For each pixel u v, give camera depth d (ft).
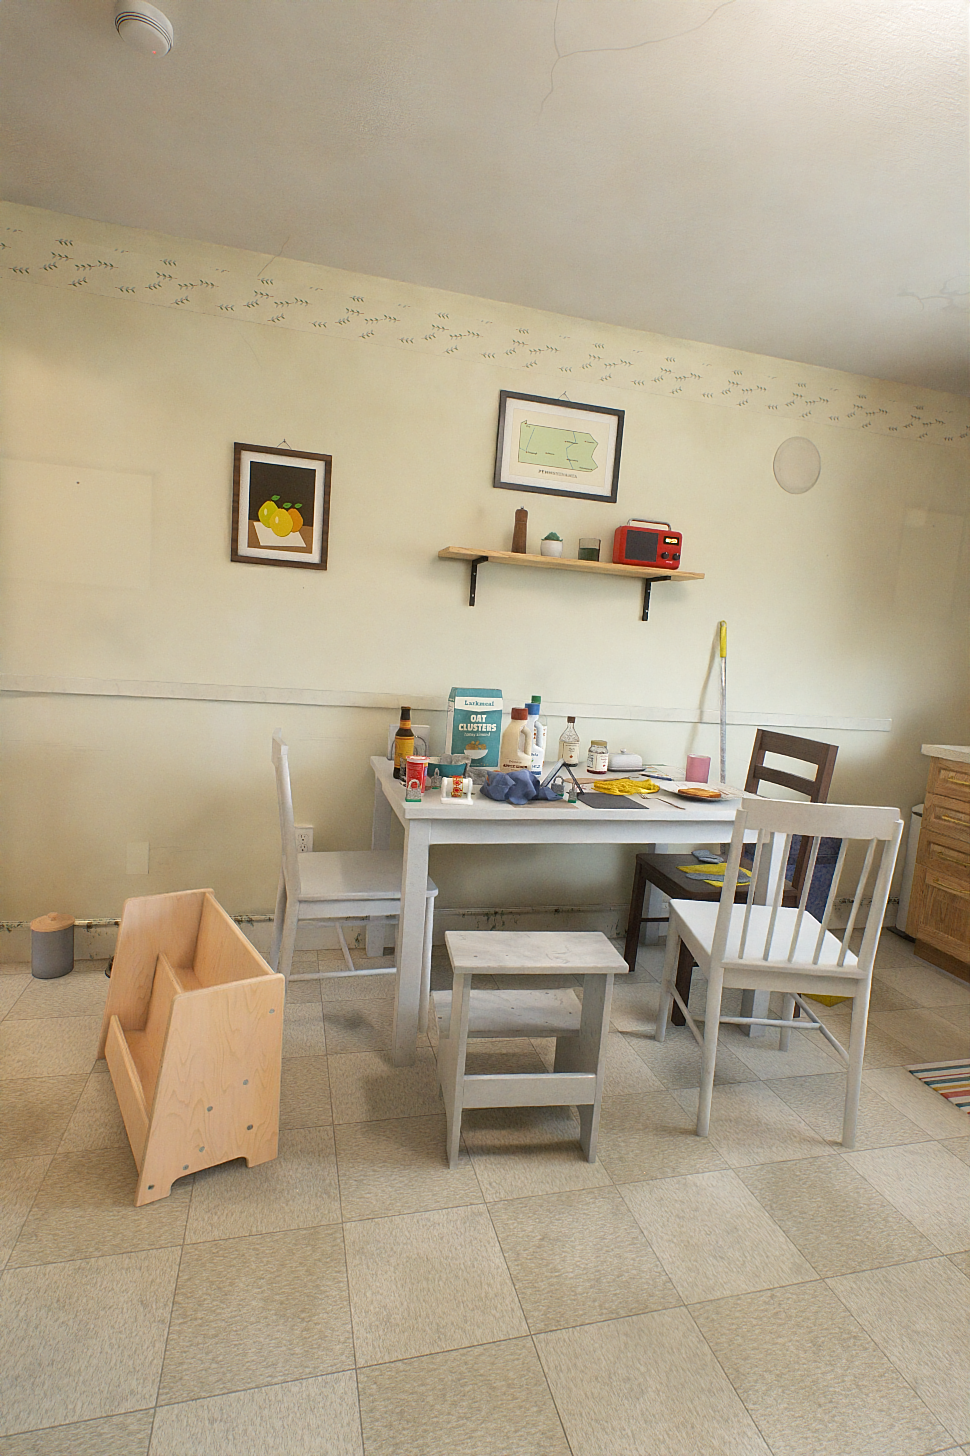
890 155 5.665
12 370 7.413
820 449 9.923
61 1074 6.213
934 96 5.055
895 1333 4.353
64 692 7.894
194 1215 4.842
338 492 8.387
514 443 8.806
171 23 4.909
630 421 9.175
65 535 7.734
